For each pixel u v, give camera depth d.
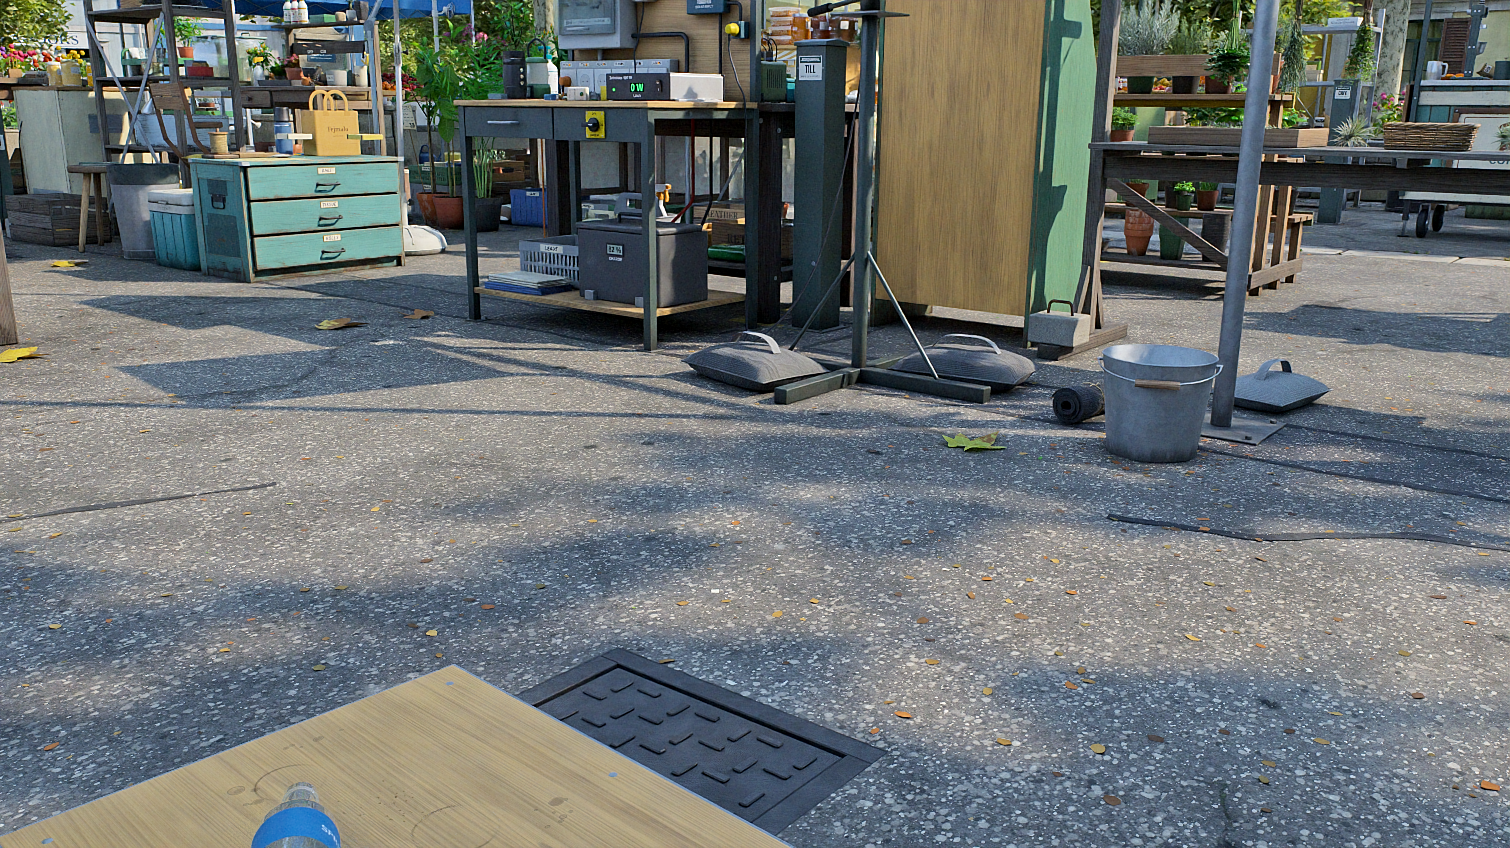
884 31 3.941
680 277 3.852
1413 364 3.653
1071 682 1.607
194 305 4.505
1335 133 8.054
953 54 3.803
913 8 3.859
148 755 1.407
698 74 3.760
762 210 4.135
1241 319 2.826
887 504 2.321
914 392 3.235
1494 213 8.633
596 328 4.117
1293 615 1.827
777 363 3.209
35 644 1.691
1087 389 2.921
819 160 3.954
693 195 4.081
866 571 1.985
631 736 1.461
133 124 6.390
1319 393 3.119
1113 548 2.099
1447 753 1.438
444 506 2.286
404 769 1.102
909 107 3.937
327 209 5.262
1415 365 3.639
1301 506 2.331
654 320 3.717
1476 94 6.964
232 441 2.709
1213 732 1.481
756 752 1.434
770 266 4.169
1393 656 1.693
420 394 3.162
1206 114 5.091
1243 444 2.760
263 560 2.008
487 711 1.209
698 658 1.667
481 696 1.239
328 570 1.968
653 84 3.691
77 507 2.258
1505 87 6.880
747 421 2.922
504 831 1.010
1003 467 2.567
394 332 4.012
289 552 2.045
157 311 4.370
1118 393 2.614
